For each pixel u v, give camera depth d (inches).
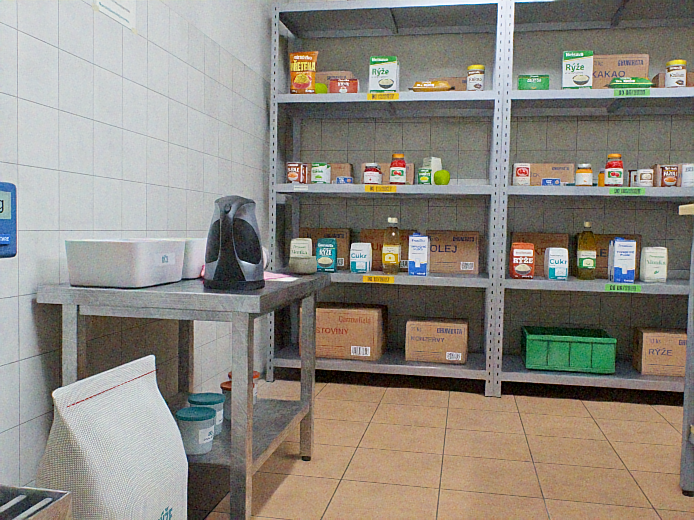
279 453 86.54
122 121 74.69
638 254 122.91
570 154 131.20
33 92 59.33
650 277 117.79
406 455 86.83
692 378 74.30
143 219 80.26
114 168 73.32
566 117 130.99
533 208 133.04
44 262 61.64
